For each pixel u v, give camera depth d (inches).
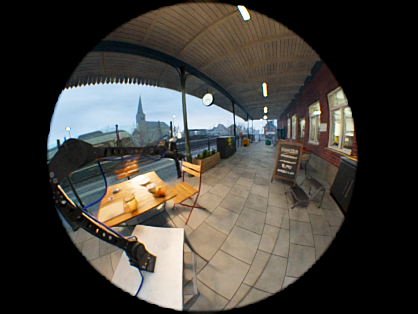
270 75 70.05
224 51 46.86
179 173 92.53
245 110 262.18
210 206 50.01
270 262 10.85
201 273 13.19
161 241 11.68
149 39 20.95
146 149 13.44
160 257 8.13
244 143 265.45
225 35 26.65
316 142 60.61
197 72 75.08
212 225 36.01
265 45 26.01
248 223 33.04
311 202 25.35
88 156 3.69
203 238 29.01
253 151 187.47
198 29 21.29
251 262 14.04
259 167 98.24
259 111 283.52
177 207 50.04
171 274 5.31
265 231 25.38
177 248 10.64
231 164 119.84
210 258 19.27
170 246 10.88
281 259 9.63
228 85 120.94
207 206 50.24
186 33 24.32
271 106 198.75
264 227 27.67
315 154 59.44
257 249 18.53
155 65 54.86
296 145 45.36
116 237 4.23
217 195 60.16
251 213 38.83
